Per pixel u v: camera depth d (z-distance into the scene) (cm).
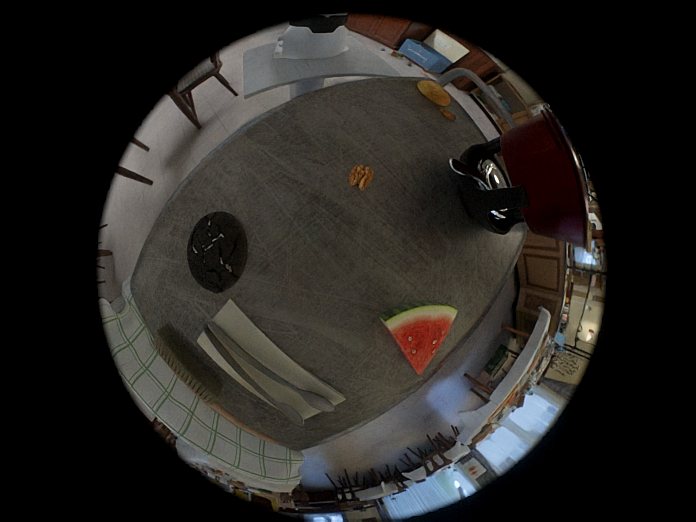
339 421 22.9
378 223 20.6
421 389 138.4
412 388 25.0
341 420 22.9
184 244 15.0
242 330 17.7
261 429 19.7
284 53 12.1
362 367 22.3
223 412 15.7
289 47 10.3
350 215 19.7
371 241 20.6
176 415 7.6
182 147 63.9
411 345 21.3
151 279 13.2
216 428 13.4
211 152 13.6
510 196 12.9
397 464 177.3
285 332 19.4
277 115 15.7
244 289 17.8
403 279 22.1
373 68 18.9
